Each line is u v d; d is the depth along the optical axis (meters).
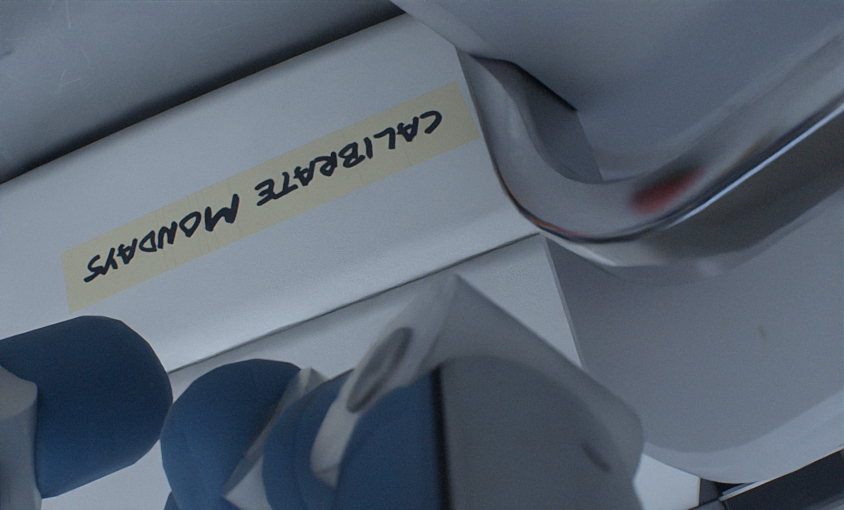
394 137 0.229
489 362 0.065
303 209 0.226
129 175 0.242
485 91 0.115
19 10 0.227
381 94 0.236
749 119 0.089
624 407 0.075
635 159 0.129
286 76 0.245
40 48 0.239
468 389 0.061
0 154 0.264
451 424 0.057
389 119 0.231
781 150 0.086
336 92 0.239
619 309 0.129
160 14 0.242
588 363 0.130
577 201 0.100
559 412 0.061
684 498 0.237
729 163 0.089
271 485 0.094
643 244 0.095
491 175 0.219
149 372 0.129
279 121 0.239
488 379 0.062
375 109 0.234
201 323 0.219
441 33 0.114
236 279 0.222
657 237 0.094
